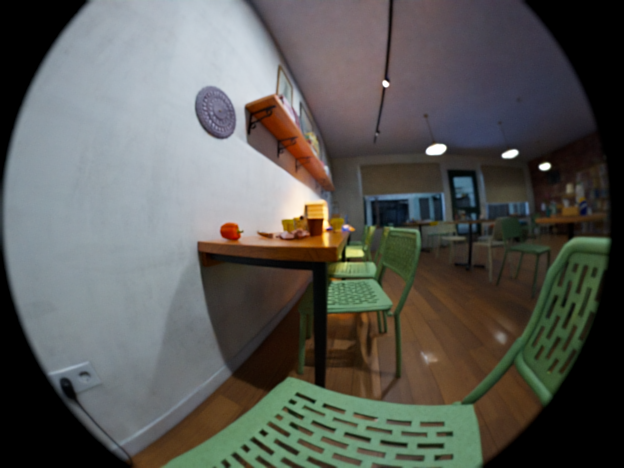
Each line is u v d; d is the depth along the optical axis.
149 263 0.356
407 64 1.327
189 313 0.466
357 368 0.620
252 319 0.848
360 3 0.661
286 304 1.324
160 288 0.377
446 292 1.240
